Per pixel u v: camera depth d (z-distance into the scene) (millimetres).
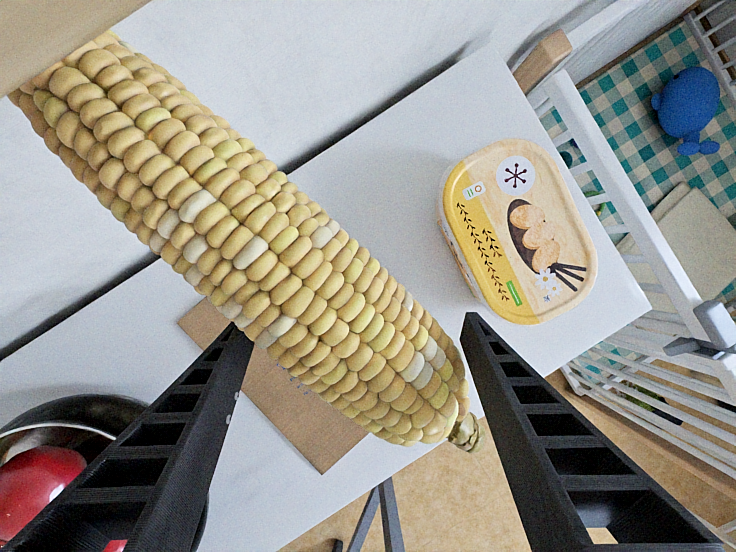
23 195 193
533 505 70
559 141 553
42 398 374
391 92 372
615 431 1208
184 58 172
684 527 59
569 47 466
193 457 75
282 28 193
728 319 490
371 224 372
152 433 80
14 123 152
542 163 312
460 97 368
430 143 369
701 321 503
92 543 70
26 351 370
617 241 1087
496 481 1207
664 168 1078
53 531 62
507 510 1214
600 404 1043
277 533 388
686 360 601
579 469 76
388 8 235
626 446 1212
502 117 370
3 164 167
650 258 524
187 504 72
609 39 678
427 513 1207
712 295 1059
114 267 359
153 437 81
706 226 1069
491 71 367
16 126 154
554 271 318
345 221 372
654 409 1121
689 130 987
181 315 373
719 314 489
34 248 245
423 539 1212
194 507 75
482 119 369
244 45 188
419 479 1200
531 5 388
